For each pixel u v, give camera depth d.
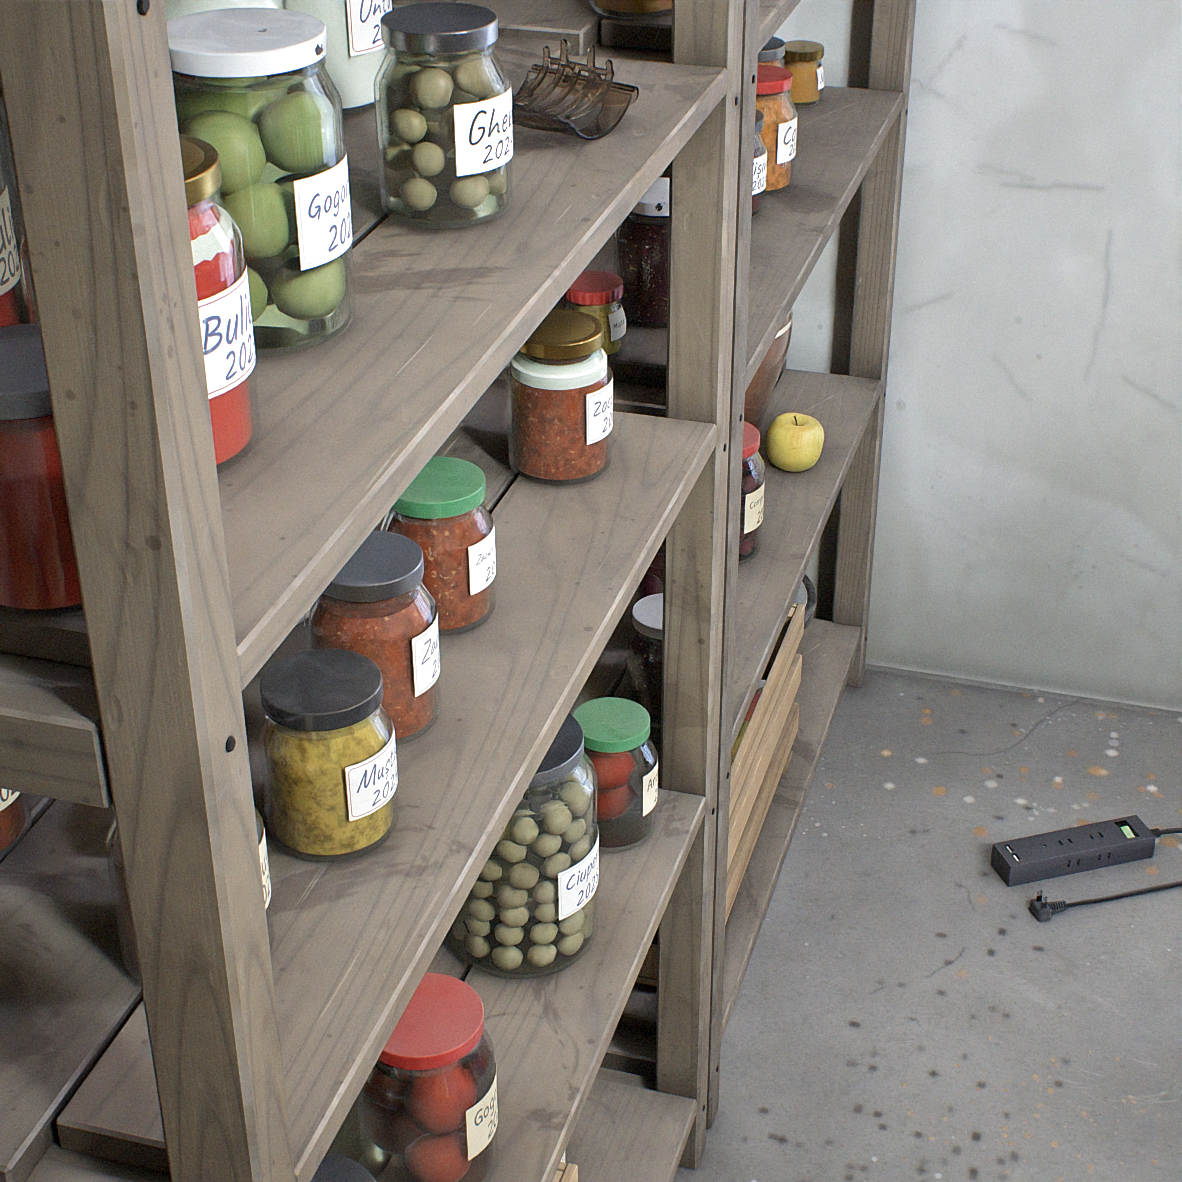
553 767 1.478
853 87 2.405
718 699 1.746
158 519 0.707
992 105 2.368
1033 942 2.295
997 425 2.565
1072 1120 2.060
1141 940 2.297
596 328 1.461
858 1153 2.022
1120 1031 2.171
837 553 2.650
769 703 2.206
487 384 1.020
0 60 0.635
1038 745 2.627
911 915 2.336
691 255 1.520
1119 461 2.542
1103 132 2.347
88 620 0.740
